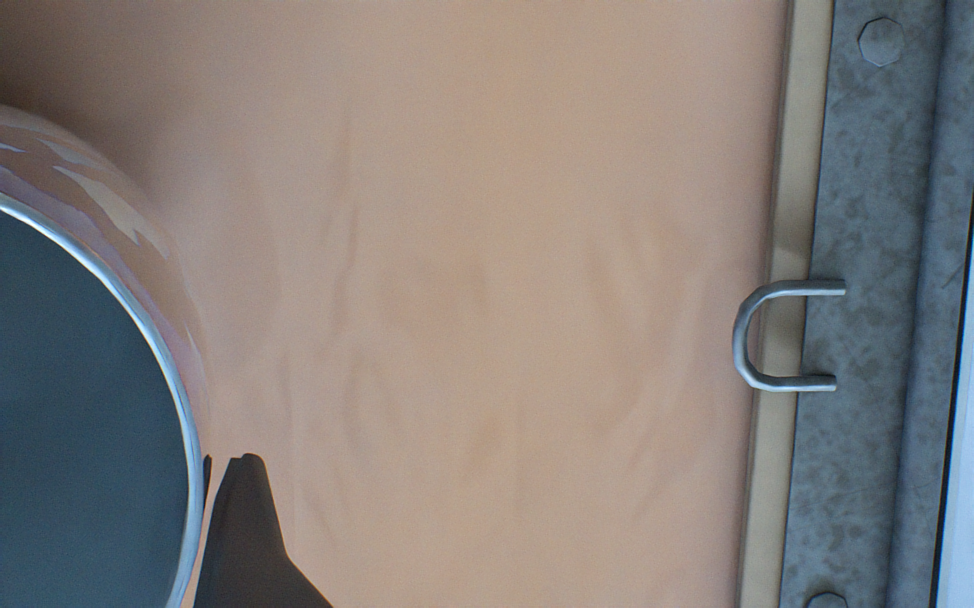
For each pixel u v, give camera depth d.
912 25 0.272
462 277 0.275
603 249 0.277
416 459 0.279
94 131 0.266
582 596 0.285
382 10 0.268
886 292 0.278
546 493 0.282
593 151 0.274
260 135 0.269
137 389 0.254
